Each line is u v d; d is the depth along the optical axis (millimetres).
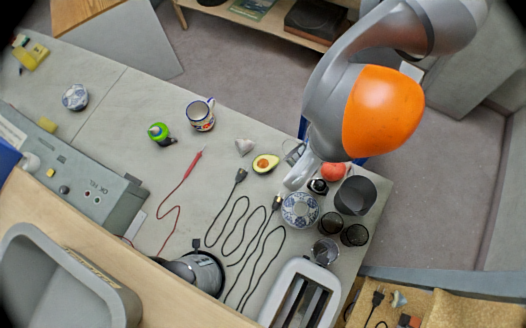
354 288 1153
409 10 297
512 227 1415
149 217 880
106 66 1093
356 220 851
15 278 245
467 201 1741
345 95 331
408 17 301
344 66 341
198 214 877
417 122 319
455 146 1870
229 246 841
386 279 649
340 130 349
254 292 796
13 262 239
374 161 1858
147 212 885
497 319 391
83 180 780
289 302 675
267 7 1954
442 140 1888
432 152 1862
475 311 399
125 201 792
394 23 312
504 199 1601
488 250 1548
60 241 314
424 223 1711
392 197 1774
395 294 755
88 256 307
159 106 1013
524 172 1493
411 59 384
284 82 2089
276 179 903
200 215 875
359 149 361
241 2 1984
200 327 280
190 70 2164
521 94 1668
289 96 2047
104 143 974
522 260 1218
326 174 838
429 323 399
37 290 278
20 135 846
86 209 751
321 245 830
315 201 817
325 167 839
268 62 2156
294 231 848
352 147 362
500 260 1397
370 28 320
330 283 620
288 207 797
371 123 320
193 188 905
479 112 1951
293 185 533
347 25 1874
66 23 1373
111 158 953
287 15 1924
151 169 933
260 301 788
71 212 325
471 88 1612
